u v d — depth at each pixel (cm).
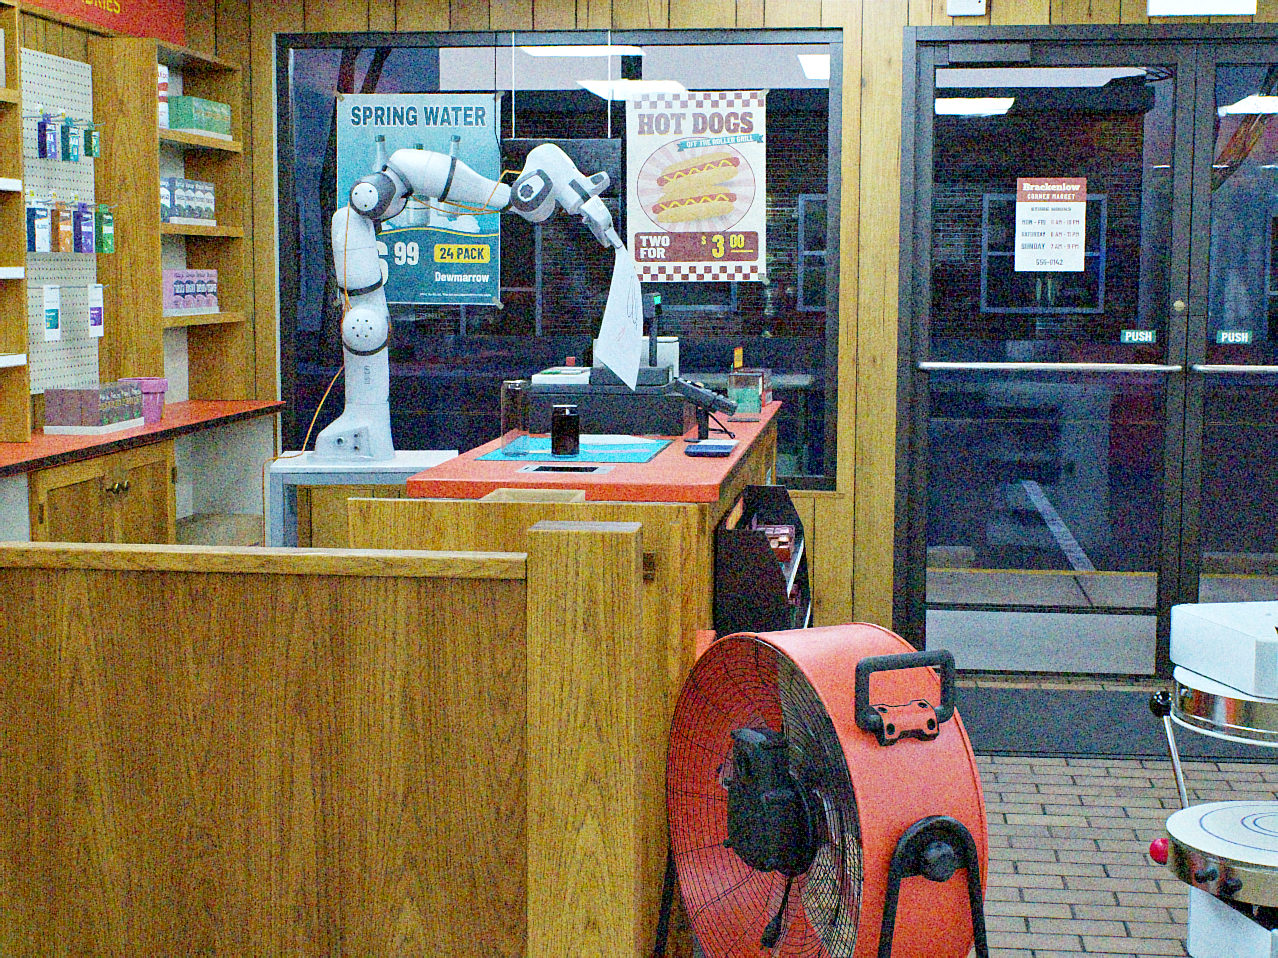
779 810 323.4
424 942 283.2
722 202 663.2
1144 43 638.2
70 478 504.8
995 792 522.0
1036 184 650.2
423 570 276.5
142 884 287.4
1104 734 584.1
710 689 355.0
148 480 559.6
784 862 324.9
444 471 429.1
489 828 280.3
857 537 662.4
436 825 281.2
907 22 643.2
